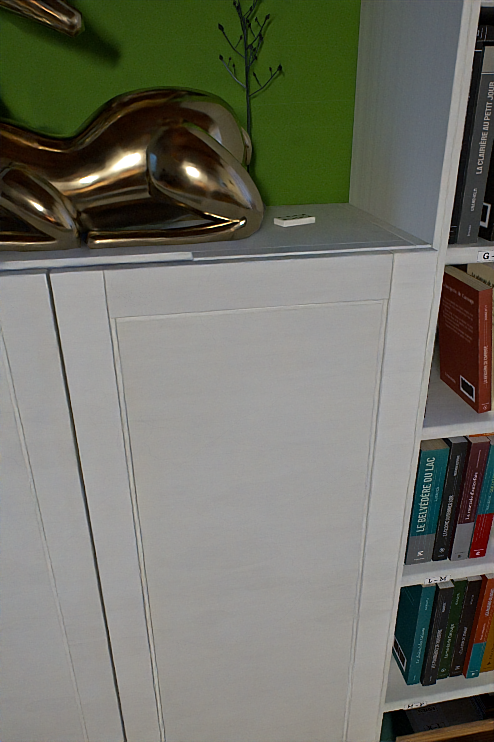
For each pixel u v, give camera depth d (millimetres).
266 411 663
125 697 813
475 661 1001
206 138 600
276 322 618
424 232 643
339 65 791
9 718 800
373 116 754
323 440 694
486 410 774
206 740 897
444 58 570
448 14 556
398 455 715
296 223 718
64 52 728
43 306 559
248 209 628
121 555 705
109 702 812
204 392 638
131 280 563
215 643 809
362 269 602
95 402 612
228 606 783
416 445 739
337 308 623
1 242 607
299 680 876
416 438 735
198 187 606
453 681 1014
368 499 741
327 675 882
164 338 603
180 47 748
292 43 769
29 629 738
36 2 547
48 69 733
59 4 554
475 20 537
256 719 897
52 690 792
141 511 691
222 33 750
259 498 714
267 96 791
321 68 789
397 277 613
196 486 690
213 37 750
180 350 612
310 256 592
